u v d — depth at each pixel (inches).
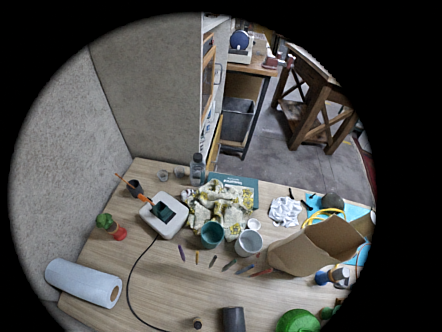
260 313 16.31
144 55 15.34
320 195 24.08
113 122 23.94
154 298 17.41
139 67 16.57
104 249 20.38
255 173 64.67
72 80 15.13
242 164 67.32
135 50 15.00
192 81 16.74
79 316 16.06
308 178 63.03
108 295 15.00
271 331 15.24
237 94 59.20
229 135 63.60
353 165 67.08
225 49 34.52
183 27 12.38
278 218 21.52
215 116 48.68
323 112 54.32
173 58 15.10
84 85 16.96
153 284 18.20
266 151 71.30
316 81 49.86
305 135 63.42
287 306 16.48
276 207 22.48
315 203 23.21
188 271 18.93
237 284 18.03
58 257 18.63
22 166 12.47
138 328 15.75
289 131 79.22
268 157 69.31
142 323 16.03
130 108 21.67
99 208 25.27
